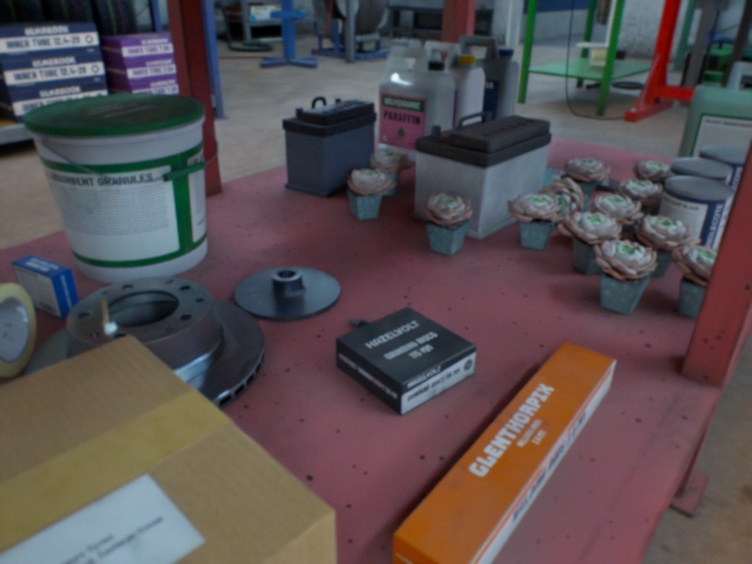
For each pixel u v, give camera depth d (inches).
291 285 35.31
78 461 13.93
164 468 13.79
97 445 14.41
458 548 18.51
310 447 24.87
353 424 26.16
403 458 24.36
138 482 13.38
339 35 195.59
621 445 25.12
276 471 13.75
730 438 36.78
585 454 24.63
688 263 33.44
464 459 21.92
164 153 34.70
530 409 24.47
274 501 12.97
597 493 22.78
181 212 37.24
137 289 30.23
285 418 26.47
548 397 25.17
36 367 28.33
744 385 41.57
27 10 105.57
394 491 22.80
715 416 38.62
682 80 134.04
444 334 29.49
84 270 38.05
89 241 36.14
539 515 21.83
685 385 28.83
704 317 27.92
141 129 32.92
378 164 50.72
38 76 89.93
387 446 24.97
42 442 14.49
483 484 20.85
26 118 34.04
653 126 112.83
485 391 28.31
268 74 164.66
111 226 35.36
